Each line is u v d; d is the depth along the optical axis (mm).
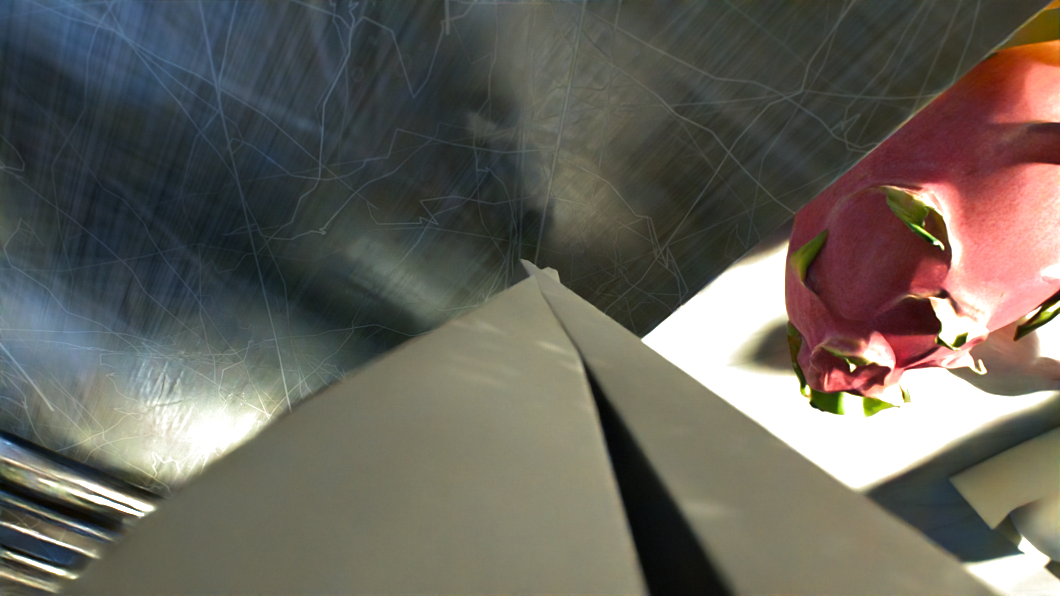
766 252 214
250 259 88
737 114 70
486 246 84
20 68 72
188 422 114
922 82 66
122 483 136
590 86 69
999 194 125
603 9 64
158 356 103
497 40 66
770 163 73
